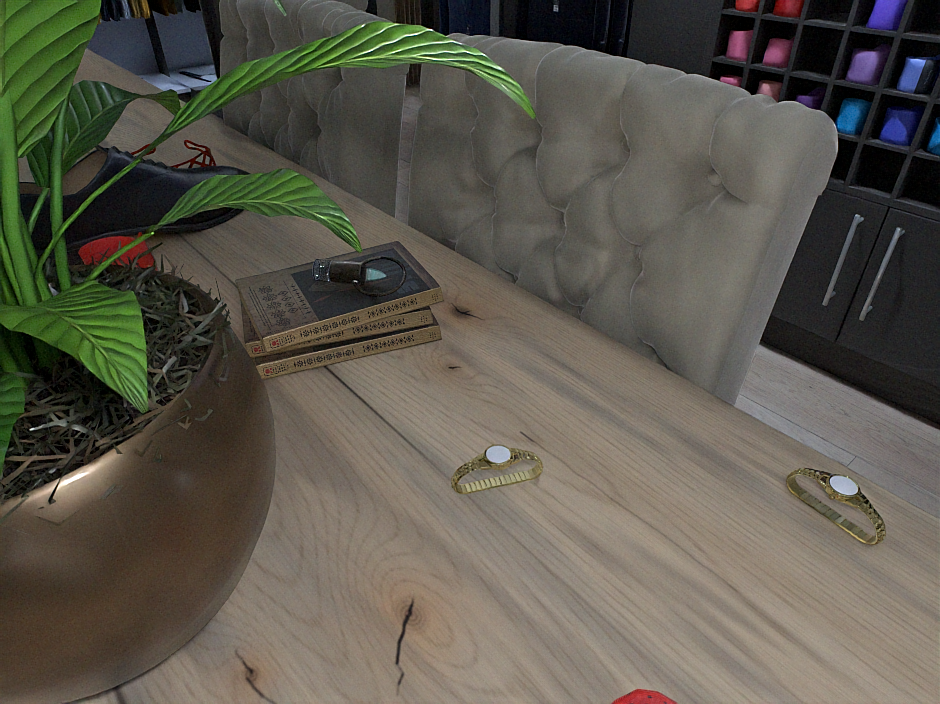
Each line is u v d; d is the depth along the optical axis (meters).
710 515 0.466
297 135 1.093
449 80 0.793
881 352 1.657
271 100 1.141
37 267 0.271
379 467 0.507
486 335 0.653
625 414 0.555
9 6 0.195
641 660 0.380
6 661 0.259
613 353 0.627
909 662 0.378
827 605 0.408
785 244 0.588
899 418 1.687
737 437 0.531
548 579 0.424
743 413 0.555
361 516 0.467
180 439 0.283
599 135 0.670
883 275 1.580
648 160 0.621
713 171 0.613
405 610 0.407
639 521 0.462
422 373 0.603
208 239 0.832
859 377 1.779
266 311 0.602
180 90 4.035
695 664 0.378
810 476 0.461
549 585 0.421
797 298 1.775
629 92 0.617
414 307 0.631
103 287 0.226
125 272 0.376
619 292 0.693
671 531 0.455
